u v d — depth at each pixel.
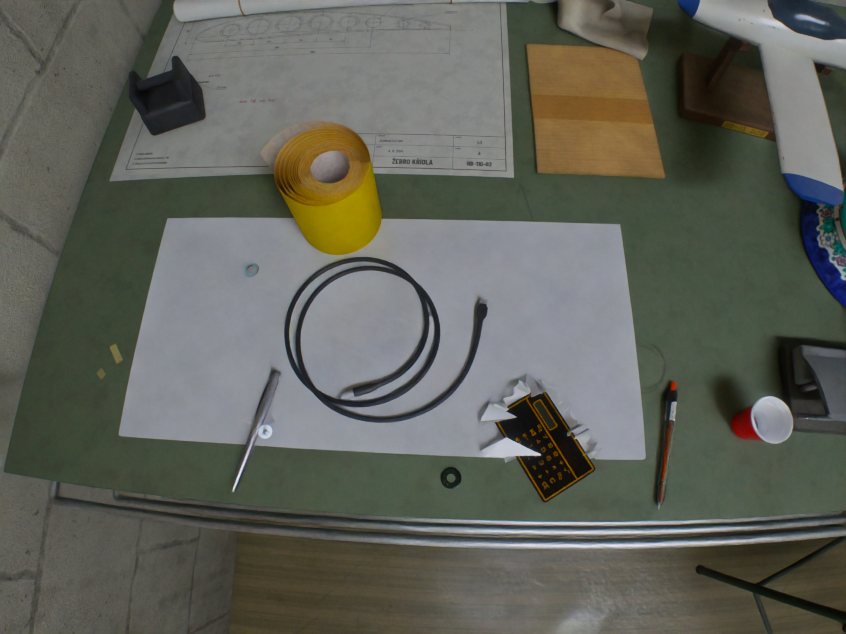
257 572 1.227
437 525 0.630
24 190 0.553
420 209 0.608
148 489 0.499
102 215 0.632
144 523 0.830
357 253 0.588
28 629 0.533
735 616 1.119
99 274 0.598
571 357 0.530
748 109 0.622
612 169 0.613
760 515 0.459
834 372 0.452
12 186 0.533
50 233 0.605
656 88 0.667
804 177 0.440
